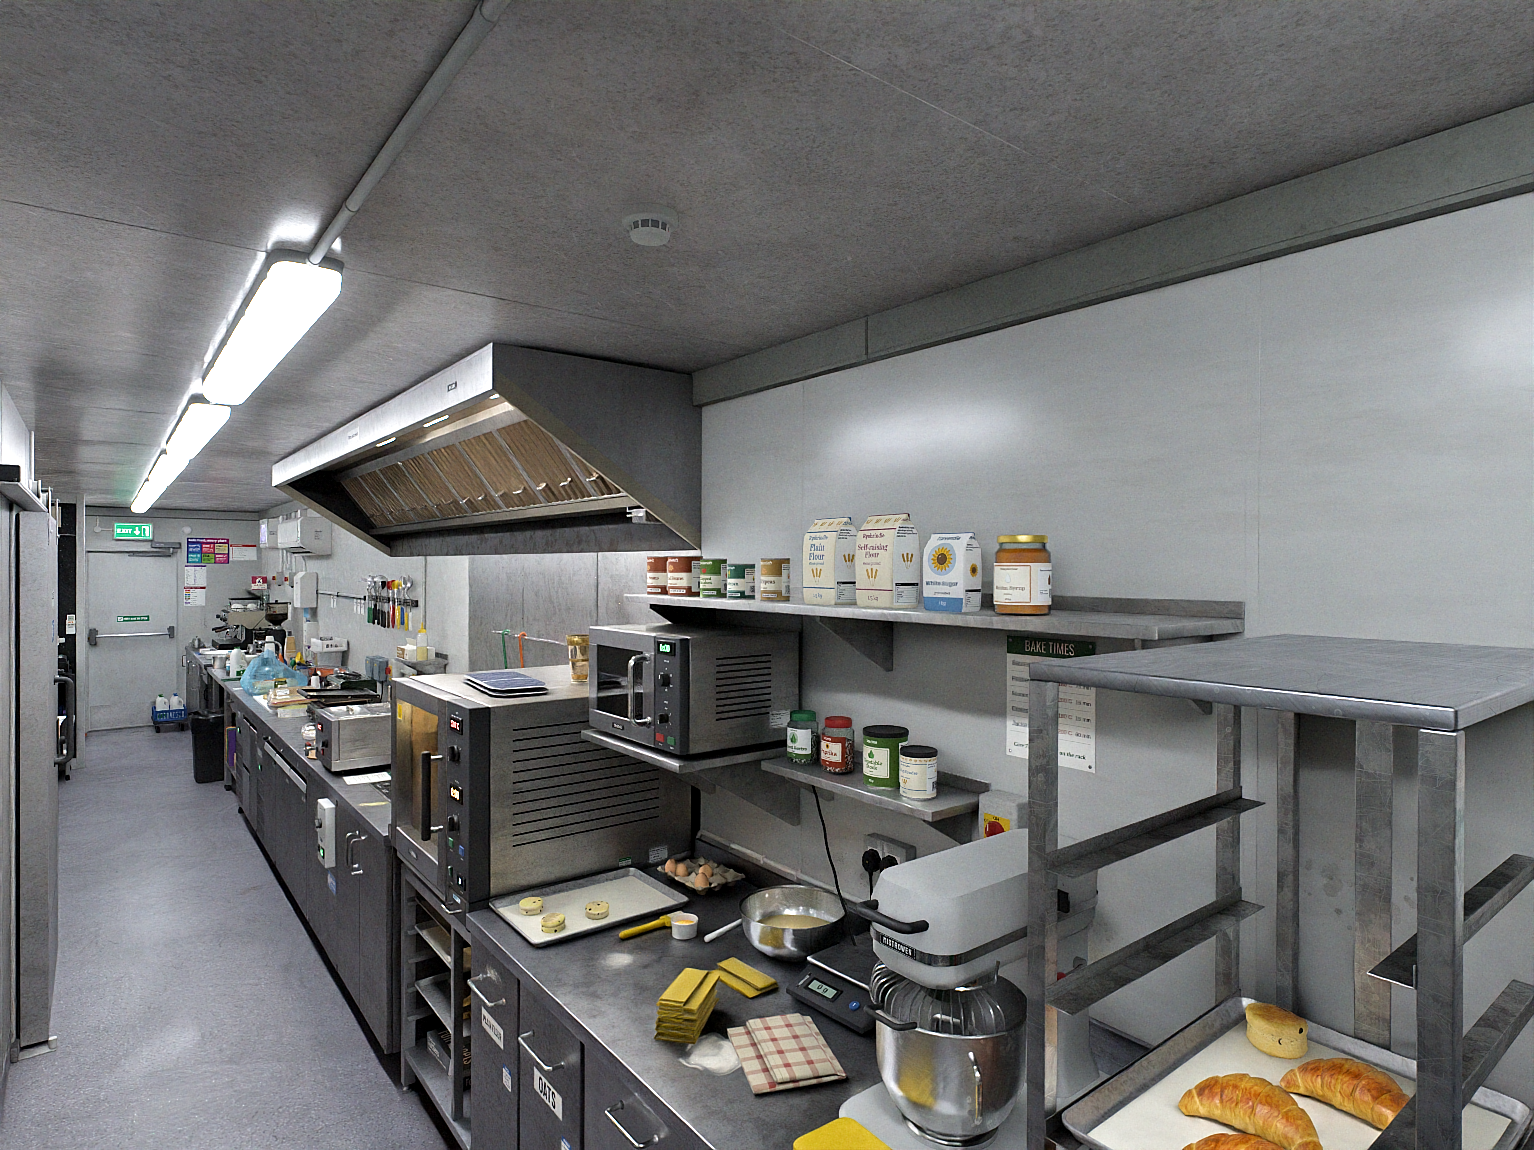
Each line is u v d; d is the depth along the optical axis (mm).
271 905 4638
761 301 2042
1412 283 1291
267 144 1286
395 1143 2734
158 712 9288
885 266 1801
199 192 1453
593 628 2495
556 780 2513
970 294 1897
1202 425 1536
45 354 2582
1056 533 1770
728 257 1751
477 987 2286
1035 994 971
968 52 1050
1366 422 1338
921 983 1293
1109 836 1038
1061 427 1761
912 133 1247
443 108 1183
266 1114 2876
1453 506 1252
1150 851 1613
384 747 3949
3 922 2990
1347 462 1358
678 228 1602
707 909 2363
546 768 2494
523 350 2433
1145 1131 966
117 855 5425
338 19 991
